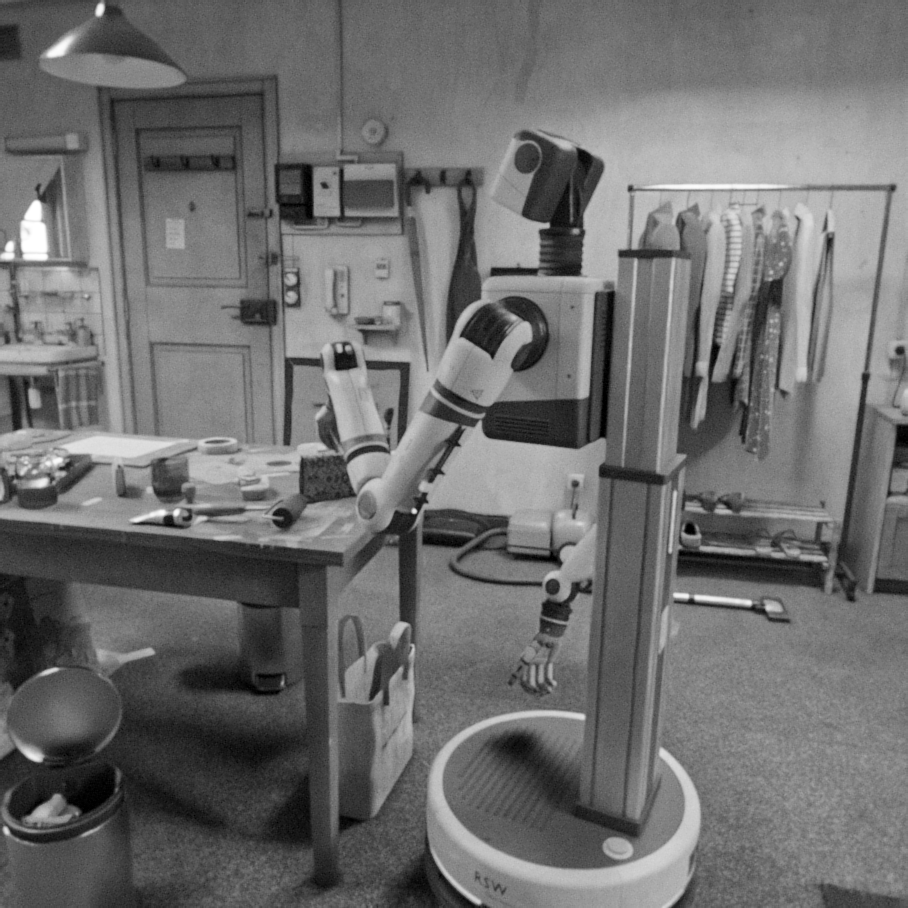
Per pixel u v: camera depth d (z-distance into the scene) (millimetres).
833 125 3110
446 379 1150
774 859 1676
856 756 2044
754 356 3043
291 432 3866
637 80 3237
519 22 3291
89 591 3017
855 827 1776
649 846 1349
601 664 1347
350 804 1782
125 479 1655
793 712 2250
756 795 1885
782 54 3097
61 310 4083
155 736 2087
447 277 3593
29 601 2112
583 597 3040
